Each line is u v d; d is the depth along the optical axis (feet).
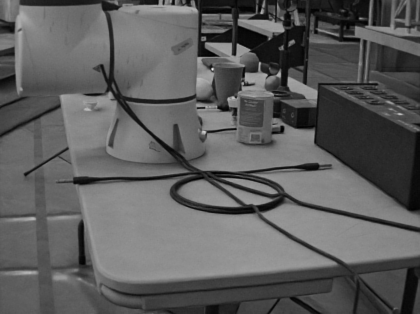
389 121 3.776
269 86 6.495
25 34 3.909
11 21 32.530
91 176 4.007
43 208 10.138
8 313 7.093
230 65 6.049
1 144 13.392
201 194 3.777
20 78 3.956
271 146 4.759
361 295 7.810
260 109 4.718
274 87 6.483
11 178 11.409
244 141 4.803
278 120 5.509
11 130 14.411
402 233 3.311
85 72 4.058
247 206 3.518
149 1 45.184
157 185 3.896
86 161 4.287
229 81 5.856
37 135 14.115
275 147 4.738
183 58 4.241
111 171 4.111
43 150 13.076
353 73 23.178
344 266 2.946
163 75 4.208
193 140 4.398
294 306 7.543
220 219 3.433
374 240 3.223
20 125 14.839
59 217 9.828
